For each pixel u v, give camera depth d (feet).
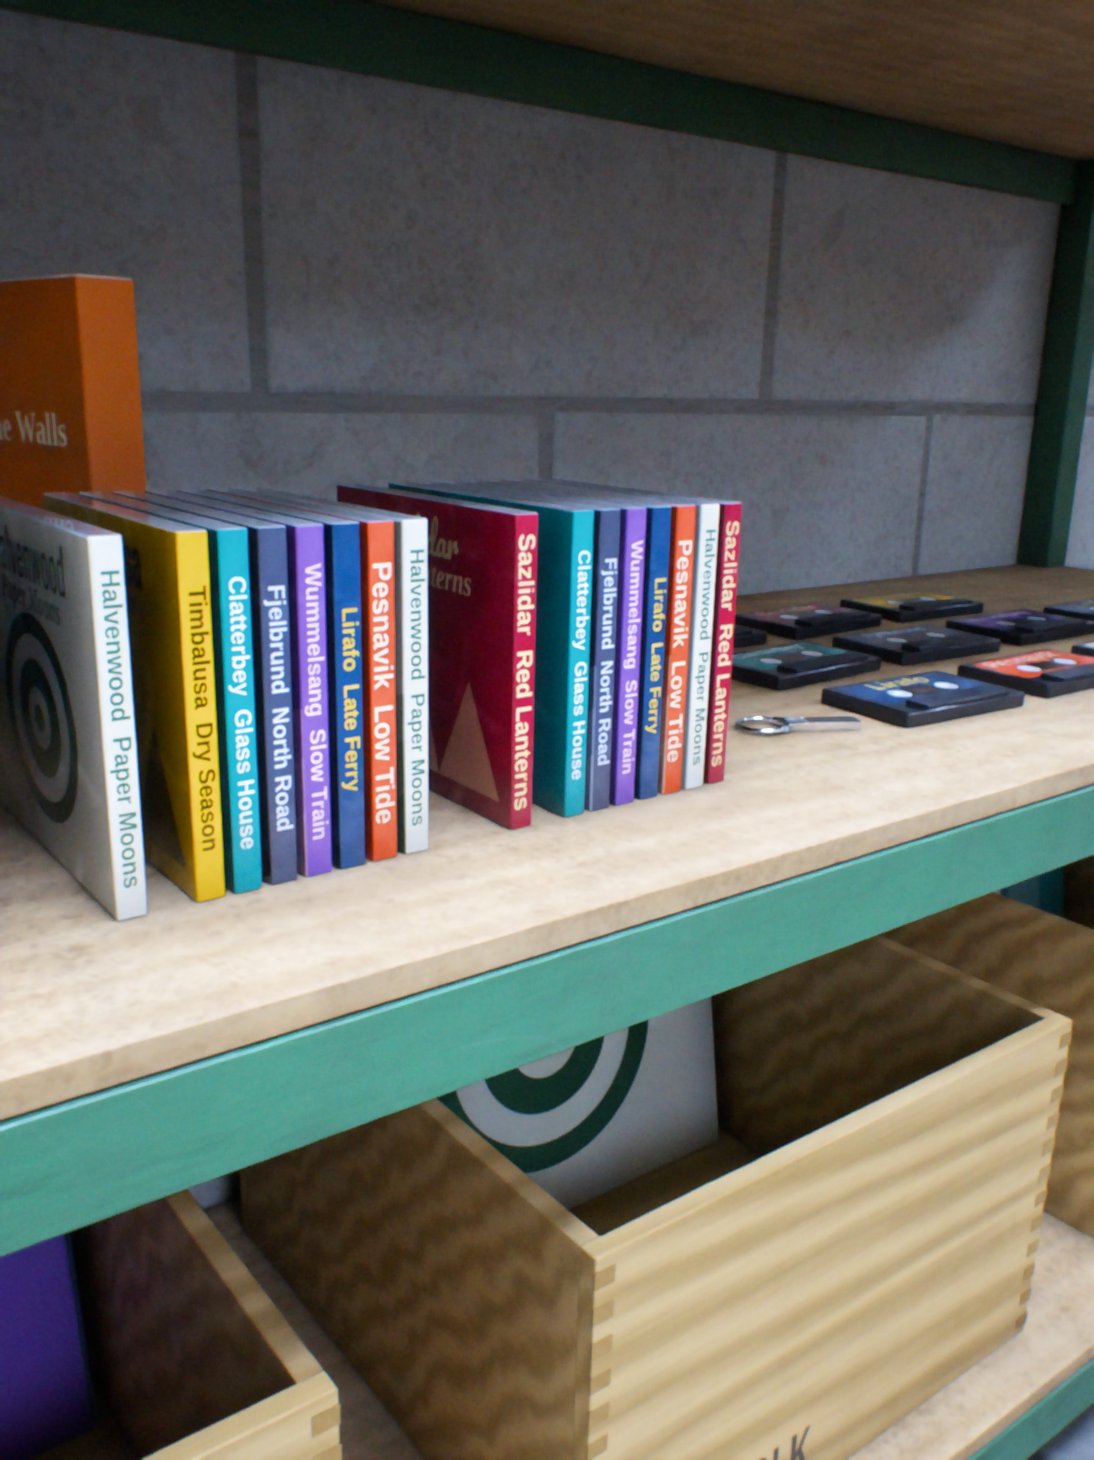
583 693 1.658
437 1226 2.087
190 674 1.322
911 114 3.337
